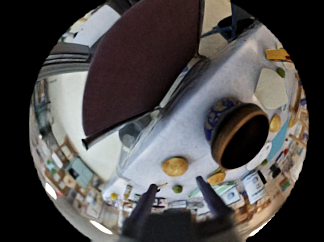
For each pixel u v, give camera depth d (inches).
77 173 51.24
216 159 4.47
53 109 37.07
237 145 6.05
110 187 17.79
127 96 5.49
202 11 2.10
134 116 10.35
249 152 5.07
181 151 8.58
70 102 34.56
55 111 38.27
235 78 5.07
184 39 5.20
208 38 20.30
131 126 37.77
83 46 3.70
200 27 4.86
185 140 7.94
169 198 16.34
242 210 45.06
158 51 4.45
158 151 8.72
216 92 5.84
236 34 6.08
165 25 2.57
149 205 3.21
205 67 7.94
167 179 11.33
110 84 3.48
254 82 4.80
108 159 55.45
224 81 5.36
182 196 15.34
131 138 35.00
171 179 11.28
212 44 21.54
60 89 28.31
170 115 8.04
